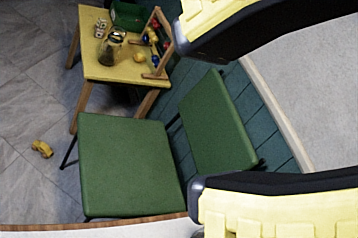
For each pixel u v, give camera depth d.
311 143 0.796
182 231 0.485
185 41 0.078
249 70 1.017
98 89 1.910
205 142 1.019
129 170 1.038
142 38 1.504
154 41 1.423
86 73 1.233
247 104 1.037
